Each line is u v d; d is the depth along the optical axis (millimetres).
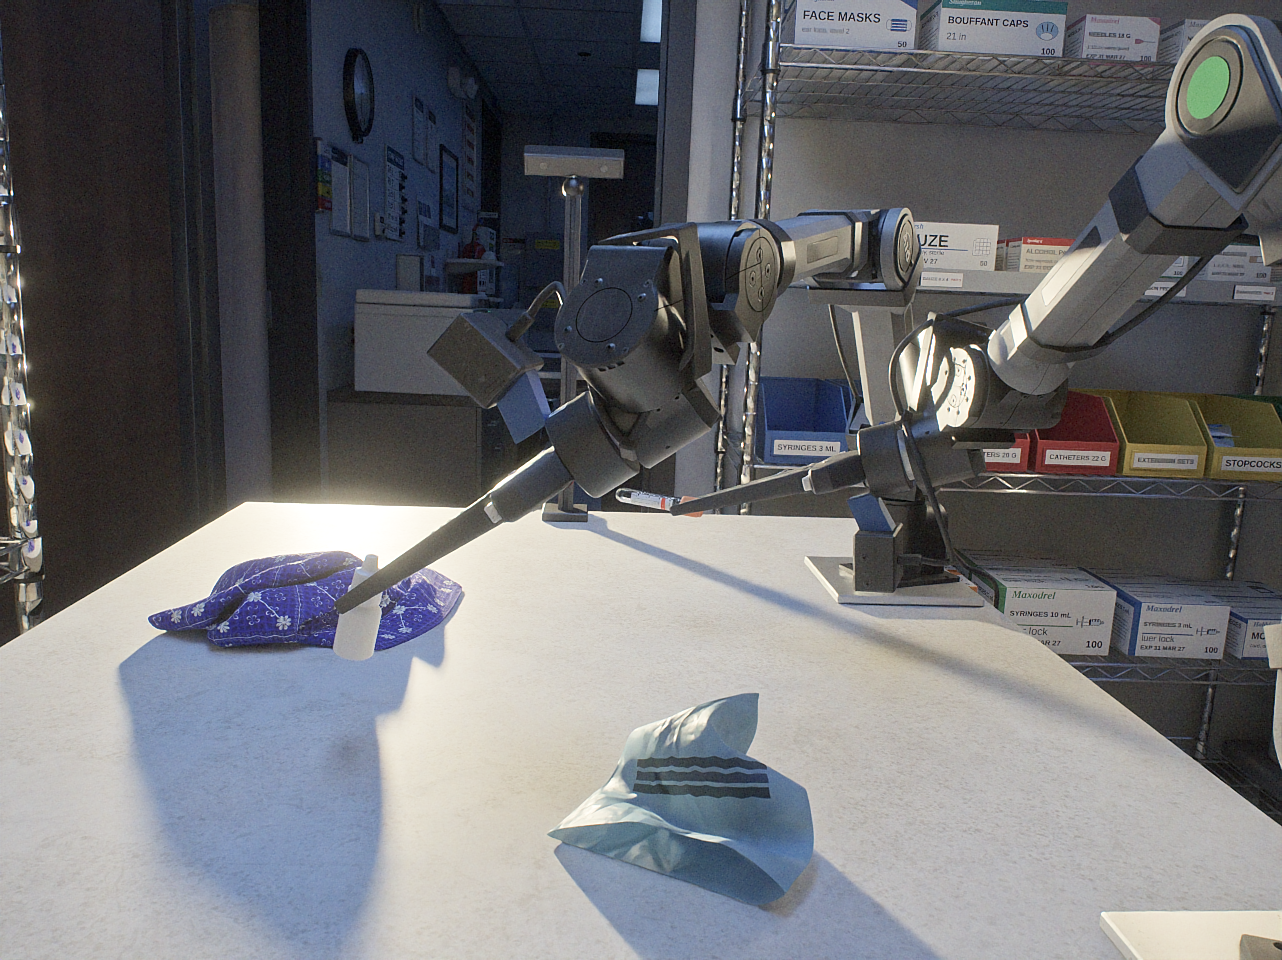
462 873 485
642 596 952
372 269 3956
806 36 1504
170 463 1882
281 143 3045
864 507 772
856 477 741
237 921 441
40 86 1423
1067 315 577
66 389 1521
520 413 554
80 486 1570
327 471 3431
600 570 1037
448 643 803
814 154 1928
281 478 3255
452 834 519
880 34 1504
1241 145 410
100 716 642
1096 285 551
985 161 1937
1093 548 2091
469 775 584
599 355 474
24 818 517
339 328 3518
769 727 667
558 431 544
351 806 543
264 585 791
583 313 490
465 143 6119
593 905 463
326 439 3406
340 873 481
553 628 850
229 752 600
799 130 1919
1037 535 2083
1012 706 719
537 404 552
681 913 460
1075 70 1562
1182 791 598
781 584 1012
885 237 757
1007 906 475
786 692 729
